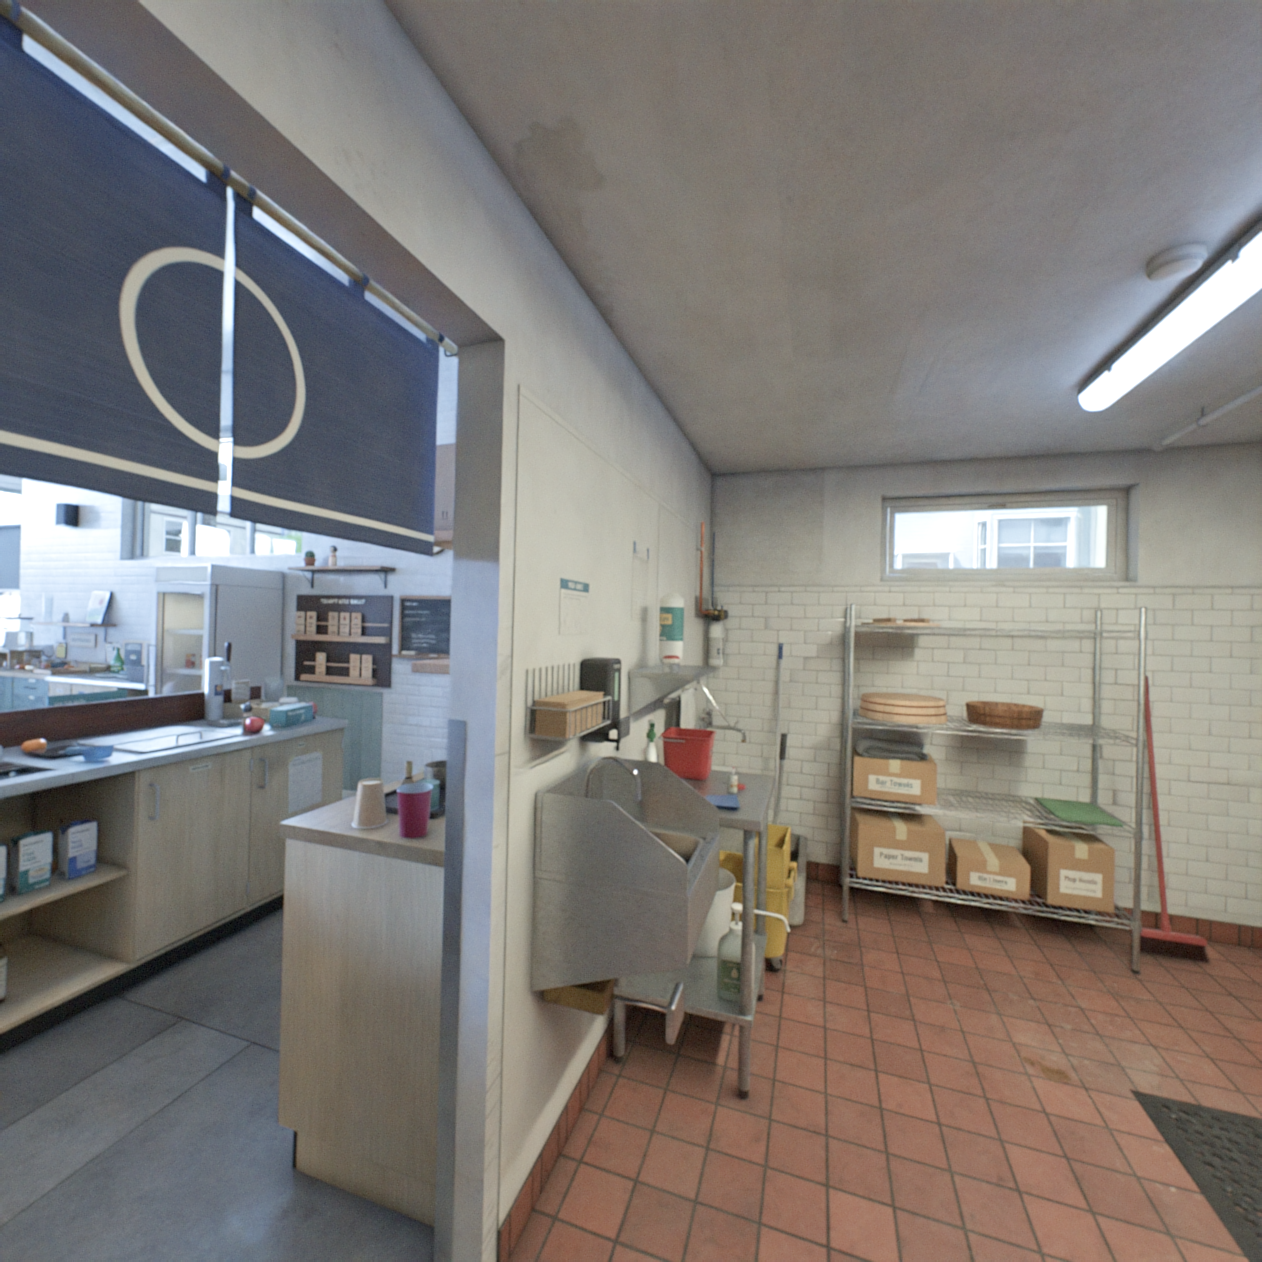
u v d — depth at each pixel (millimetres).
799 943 2703
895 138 1114
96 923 2288
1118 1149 1658
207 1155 1571
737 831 3499
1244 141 1102
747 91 1024
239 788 2624
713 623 3419
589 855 1373
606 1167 1565
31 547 5801
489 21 915
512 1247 1348
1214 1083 1913
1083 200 1261
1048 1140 1682
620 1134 1667
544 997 1477
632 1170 1558
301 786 2939
